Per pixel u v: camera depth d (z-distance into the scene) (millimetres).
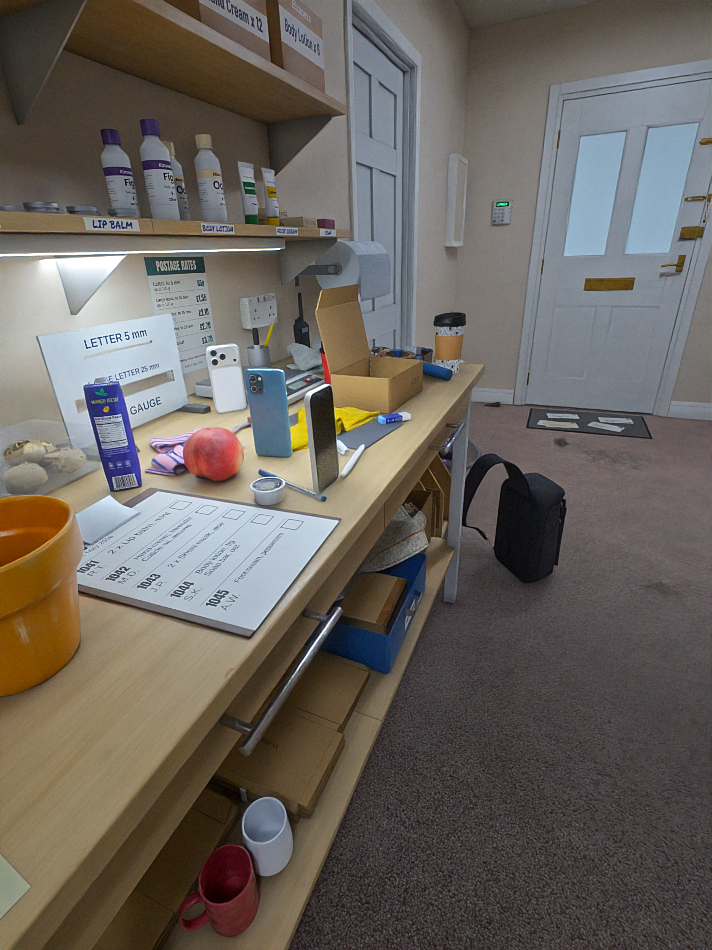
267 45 1004
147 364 983
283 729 1013
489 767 1209
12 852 285
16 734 357
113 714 370
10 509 432
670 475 2662
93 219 679
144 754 339
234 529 609
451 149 3113
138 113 987
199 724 369
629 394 3595
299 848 840
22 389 855
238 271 1349
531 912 943
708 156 2891
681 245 3114
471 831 1079
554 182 3248
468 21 2983
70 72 851
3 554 437
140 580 519
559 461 2892
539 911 944
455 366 1315
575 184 3219
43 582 355
